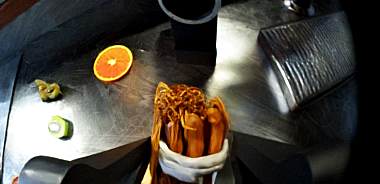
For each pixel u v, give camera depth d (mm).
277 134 113
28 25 472
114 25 346
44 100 362
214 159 55
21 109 409
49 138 320
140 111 243
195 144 61
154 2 309
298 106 88
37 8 420
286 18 123
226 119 61
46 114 351
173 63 240
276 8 139
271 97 132
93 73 323
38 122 355
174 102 68
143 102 245
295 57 98
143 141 89
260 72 150
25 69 477
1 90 504
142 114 239
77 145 279
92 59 340
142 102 246
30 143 344
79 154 270
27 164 54
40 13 436
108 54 314
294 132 94
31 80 434
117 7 366
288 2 113
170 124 71
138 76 267
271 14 147
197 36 180
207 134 64
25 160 333
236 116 159
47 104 361
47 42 469
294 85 96
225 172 143
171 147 72
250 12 176
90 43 364
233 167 58
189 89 69
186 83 217
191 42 195
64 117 320
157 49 265
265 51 144
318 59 64
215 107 64
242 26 183
